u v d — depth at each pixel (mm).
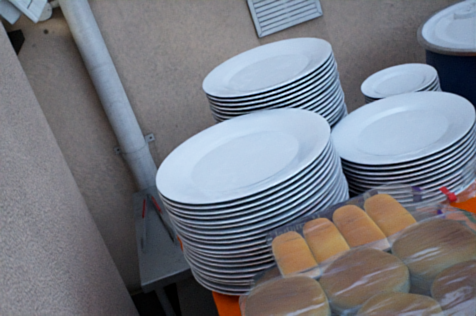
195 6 2255
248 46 2337
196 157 1278
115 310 1700
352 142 1324
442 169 1193
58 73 2271
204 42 2308
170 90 2356
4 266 1042
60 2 2093
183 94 2369
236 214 1085
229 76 1493
